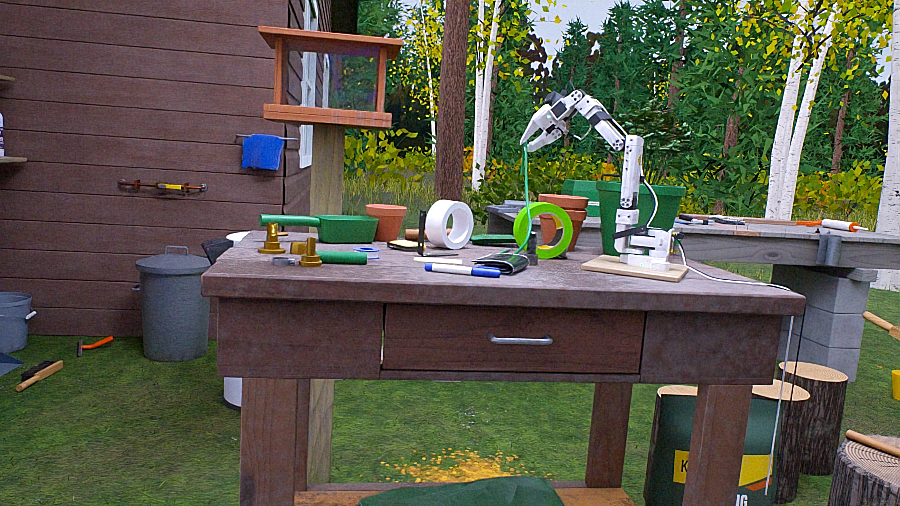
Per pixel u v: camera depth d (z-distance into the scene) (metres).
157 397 2.714
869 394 3.384
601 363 1.165
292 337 1.078
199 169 3.408
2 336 3.084
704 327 1.186
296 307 1.071
